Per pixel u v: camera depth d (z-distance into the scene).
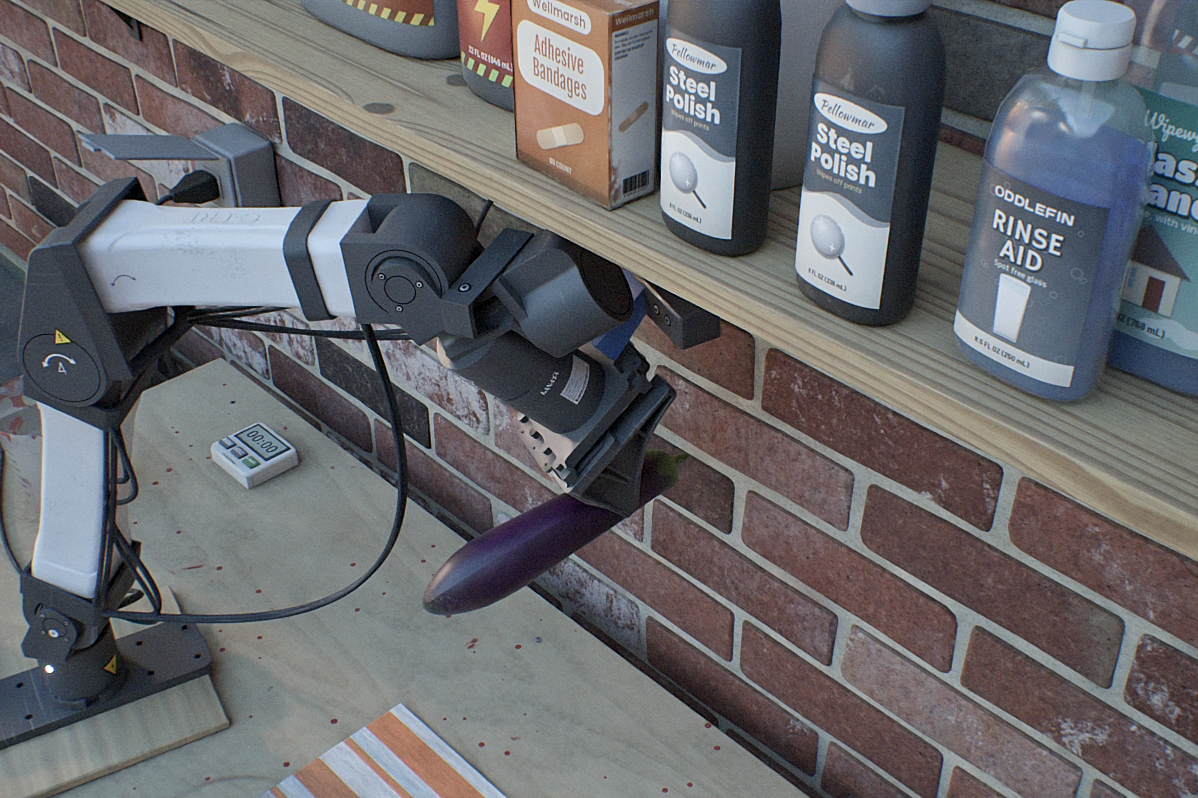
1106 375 0.617
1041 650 0.933
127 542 1.018
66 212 1.967
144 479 1.422
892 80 0.577
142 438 1.479
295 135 1.392
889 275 0.629
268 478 1.420
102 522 0.986
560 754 1.127
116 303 0.890
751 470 1.079
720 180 0.676
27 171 2.032
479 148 0.811
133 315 0.943
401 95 0.875
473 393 1.344
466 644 1.229
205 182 1.420
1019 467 0.590
